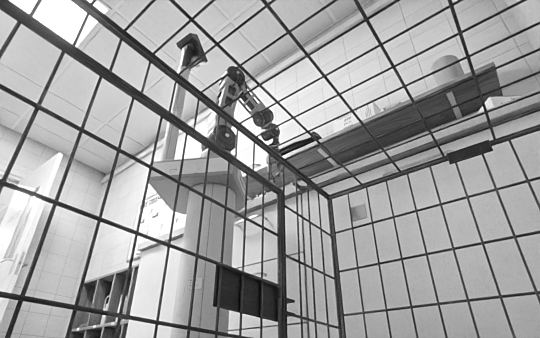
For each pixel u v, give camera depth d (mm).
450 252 869
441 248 886
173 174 1144
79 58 312
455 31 1802
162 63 401
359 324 945
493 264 799
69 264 3653
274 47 2680
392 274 942
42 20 2497
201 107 3274
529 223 785
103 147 3851
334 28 2483
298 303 1098
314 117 2243
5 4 274
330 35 2429
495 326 751
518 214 806
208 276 1002
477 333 428
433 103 1516
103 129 3579
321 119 2193
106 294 2621
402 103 1539
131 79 2985
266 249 1280
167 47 2695
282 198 524
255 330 1165
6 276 2564
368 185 618
